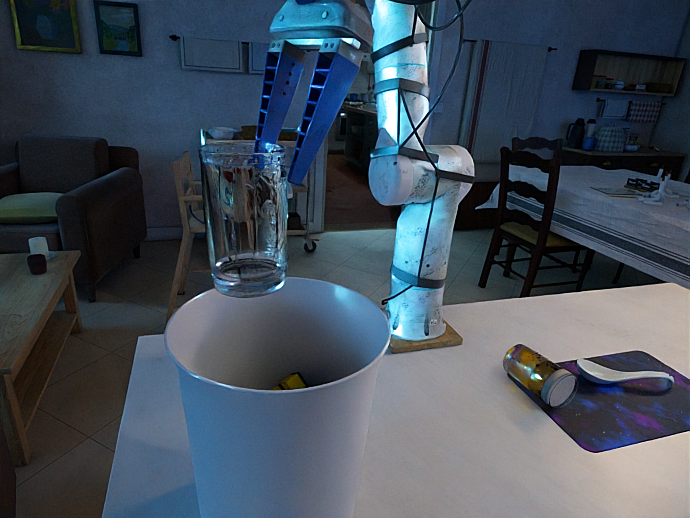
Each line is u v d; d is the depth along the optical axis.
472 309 1.221
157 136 3.322
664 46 4.421
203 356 0.576
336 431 0.457
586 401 0.880
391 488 0.667
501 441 0.769
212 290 0.578
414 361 0.976
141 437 0.730
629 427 0.818
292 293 0.629
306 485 0.468
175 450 0.710
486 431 0.790
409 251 0.972
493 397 0.878
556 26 3.986
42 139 2.782
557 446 0.766
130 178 2.895
